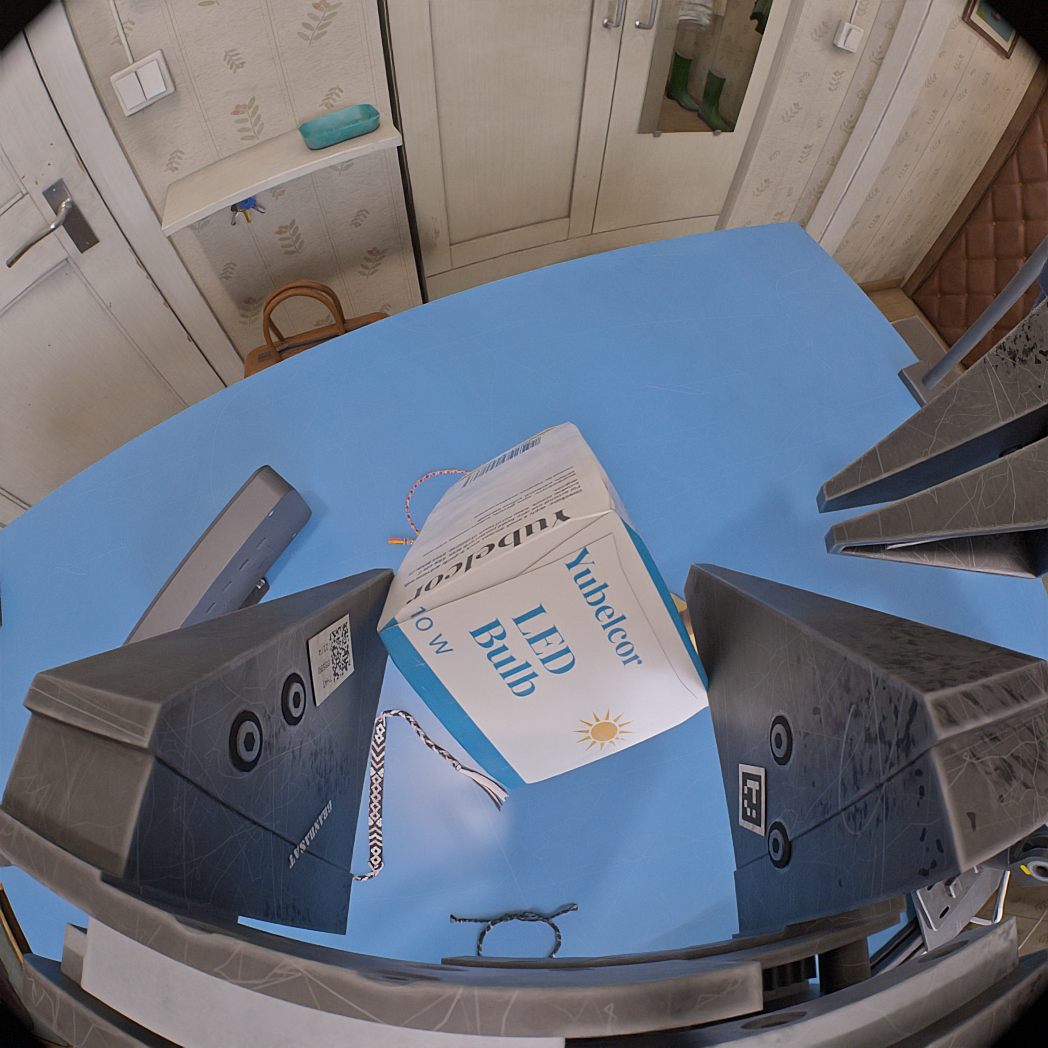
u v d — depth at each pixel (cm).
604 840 31.9
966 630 37.2
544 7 53.5
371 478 41.2
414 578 11.9
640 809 32.7
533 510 11.3
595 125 81.3
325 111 57.9
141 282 67.4
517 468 16.0
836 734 5.4
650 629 10.4
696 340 47.4
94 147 39.8
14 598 35.9
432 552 12.8
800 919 5.2
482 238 100.9
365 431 42.8
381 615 11.2
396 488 41.0
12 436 73.8
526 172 88.7
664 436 43.2
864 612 6.9
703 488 41.6
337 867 7.8
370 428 42.9
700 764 33.8
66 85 27.6
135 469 41.3
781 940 5.3
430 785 33.1
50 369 69.2
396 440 42.5
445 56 58.4
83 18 20.0
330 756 8.2
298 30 42.4
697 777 33.5
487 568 10.1
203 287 76.5
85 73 28.2
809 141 94.7
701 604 11.7
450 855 31.3
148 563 38.1
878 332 50.0
